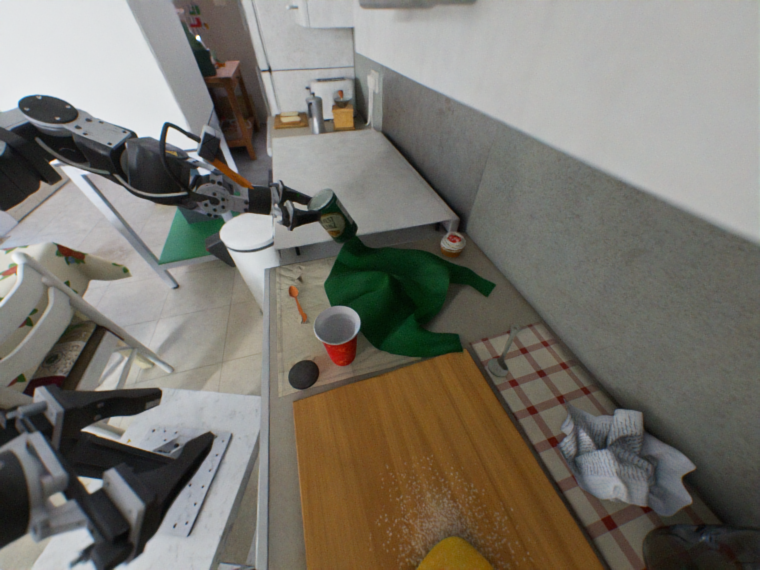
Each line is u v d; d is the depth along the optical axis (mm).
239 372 1391
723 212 81
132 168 420
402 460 378
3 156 337
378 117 1381
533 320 568
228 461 719
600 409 439
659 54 87
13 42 914
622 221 386
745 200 76
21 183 364
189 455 217
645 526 341
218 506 655
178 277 1893
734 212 79
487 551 315
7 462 162
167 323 1614
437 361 484
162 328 1589
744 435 312
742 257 285
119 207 2575
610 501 358
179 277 1893
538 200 519
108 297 1765
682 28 81
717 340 316
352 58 1625
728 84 75
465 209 775
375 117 1431
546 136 132
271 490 370
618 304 415
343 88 1494
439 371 470
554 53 120
